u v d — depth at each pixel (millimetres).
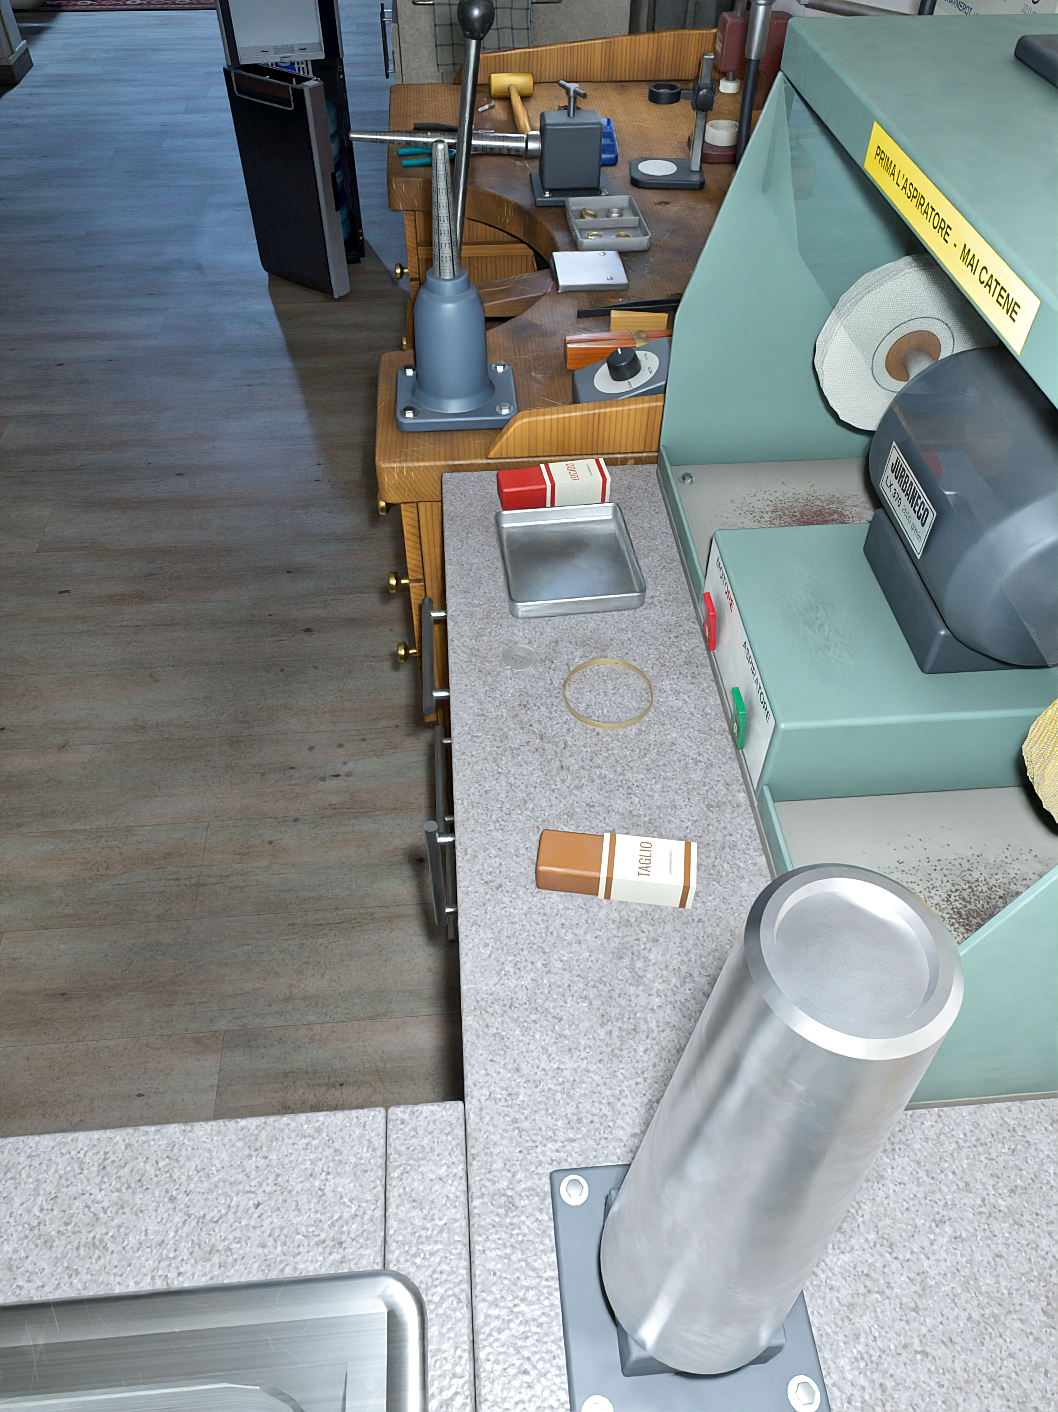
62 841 1687
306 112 2620
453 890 1110
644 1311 366
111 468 2422
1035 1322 445
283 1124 501
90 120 4071
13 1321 439
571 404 959
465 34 781
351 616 2070
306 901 1612
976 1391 427
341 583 2140
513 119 1498
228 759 1810
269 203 2889
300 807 1739
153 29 4962
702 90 1246
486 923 578
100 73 4485
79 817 1721
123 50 4722
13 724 1864
